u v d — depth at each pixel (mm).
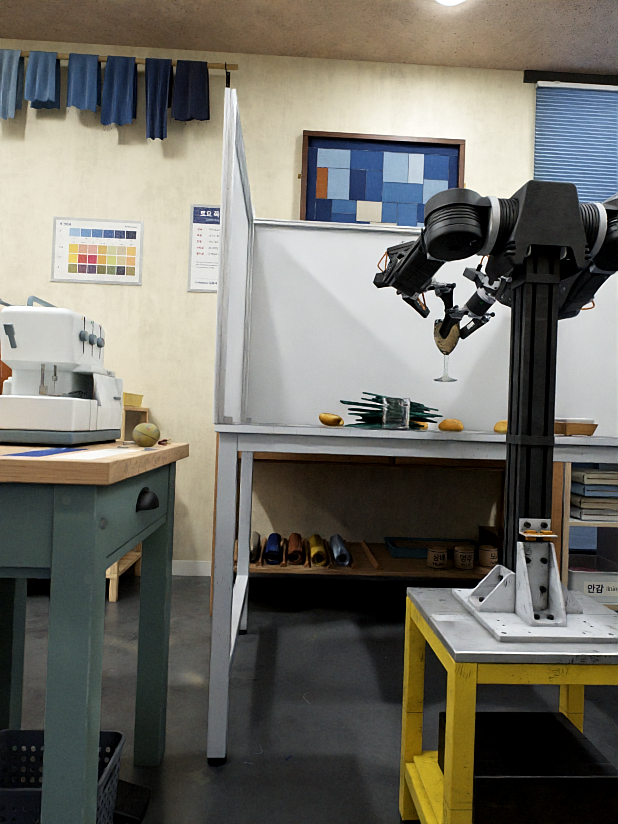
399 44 2729
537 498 979
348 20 2579
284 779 1245
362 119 2862
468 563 2331
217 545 1284
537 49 2728
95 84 2690
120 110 2700
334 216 2840
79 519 789
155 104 2708
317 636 2076
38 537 794
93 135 2807
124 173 2812
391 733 1445
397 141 2842
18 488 794
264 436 1292
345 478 2844
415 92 2874
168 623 1318
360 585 2744
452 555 2522
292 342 2133
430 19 2553
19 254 2788
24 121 2794
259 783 1228
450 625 930
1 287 2783
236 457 1289
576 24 2550
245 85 2839
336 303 2144
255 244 2128
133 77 2755
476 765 912
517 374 1001
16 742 1015
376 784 1239
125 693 1600
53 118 2800
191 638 2013
